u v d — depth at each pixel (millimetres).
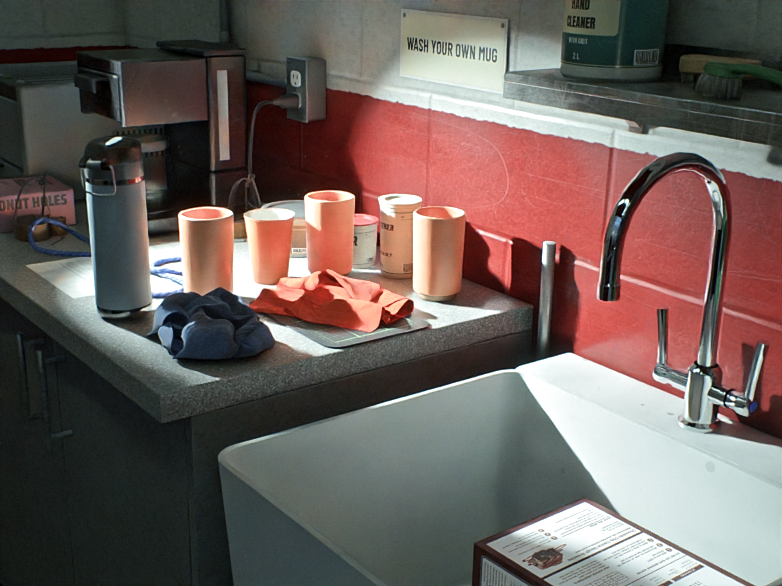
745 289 1370
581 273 1593
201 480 1399
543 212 1634
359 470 1431
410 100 1843
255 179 2314
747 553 1282
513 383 1558
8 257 1871
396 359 1543
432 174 1830
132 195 1521
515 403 1564
